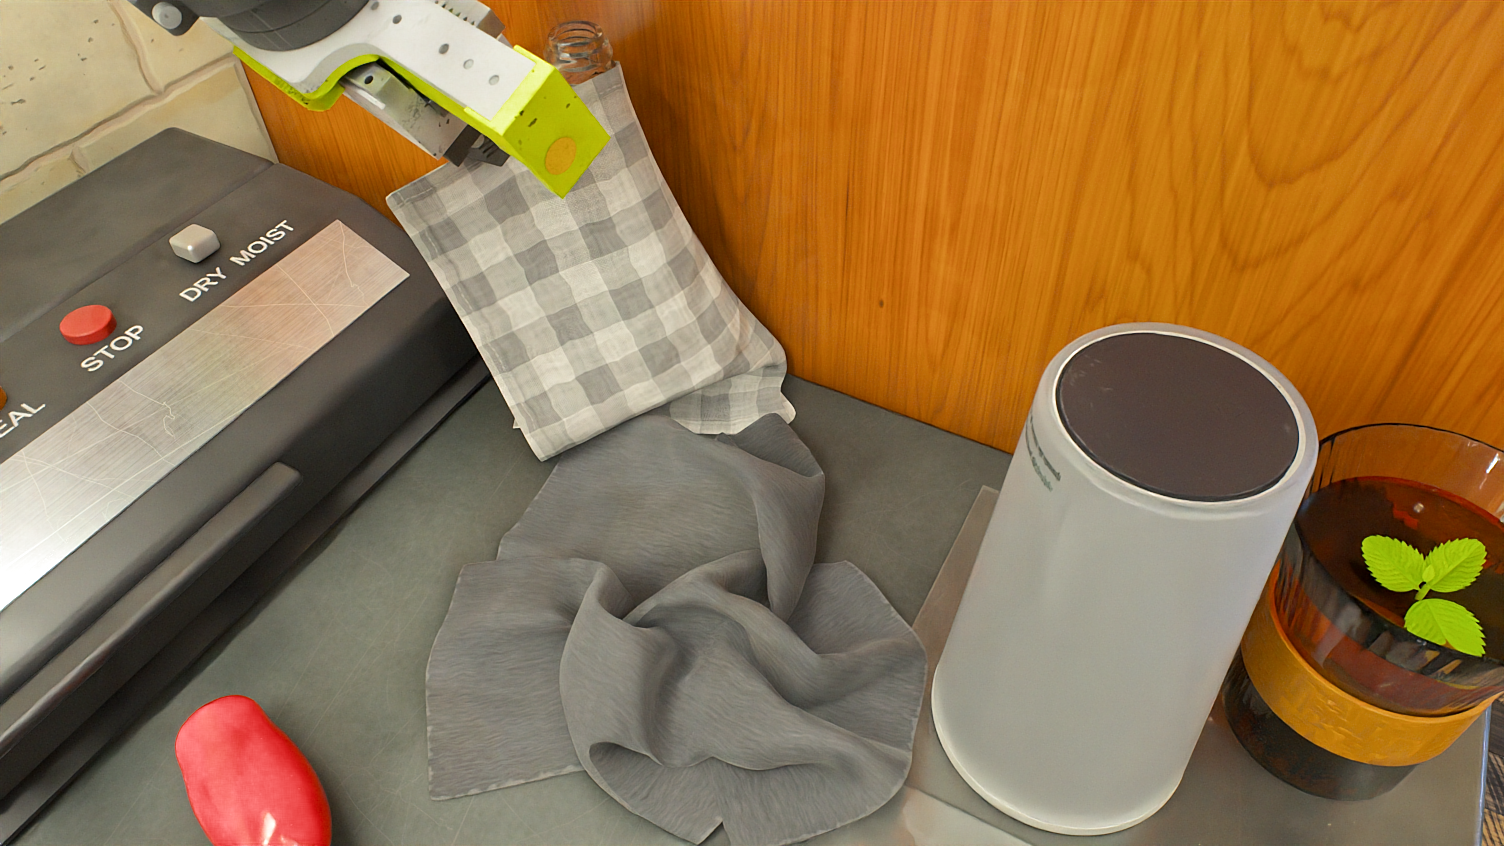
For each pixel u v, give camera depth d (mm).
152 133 532
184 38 529
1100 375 274
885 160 402
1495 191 305
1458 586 295
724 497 429
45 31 470
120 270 435
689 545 422
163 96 530
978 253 409
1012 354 433
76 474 374
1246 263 357
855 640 399
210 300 426
